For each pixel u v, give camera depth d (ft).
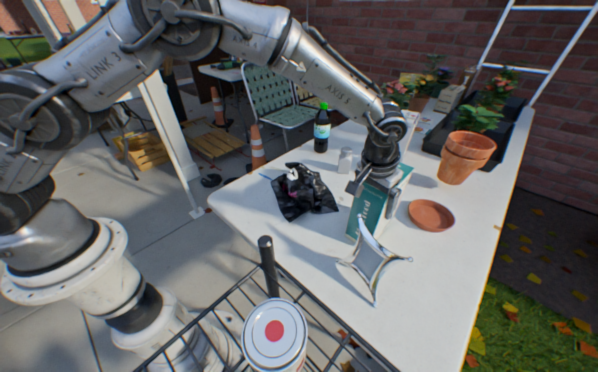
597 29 4.257
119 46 0.680
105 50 0.684
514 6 4.392
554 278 4.256
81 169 7.025
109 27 0.655
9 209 0.921
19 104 0.686
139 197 6.006
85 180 6.587
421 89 3.902
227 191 2.453
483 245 1.903
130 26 0.657
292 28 0.741
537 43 4.827
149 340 1.809
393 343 1.354
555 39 4.647
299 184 2.260
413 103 4.028
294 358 0.743
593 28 4.280
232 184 2.548
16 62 16.139
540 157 5.694
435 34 5.909
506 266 4.451
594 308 3.837
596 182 5.238
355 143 3.296
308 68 0.831
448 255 1.827
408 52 6.519
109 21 0.653
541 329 3.601
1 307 3.829
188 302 3.892
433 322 1.443
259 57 0.778
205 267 4.409
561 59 4.200
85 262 1.212
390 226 2.066
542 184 5.920
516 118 3.558
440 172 2.374
